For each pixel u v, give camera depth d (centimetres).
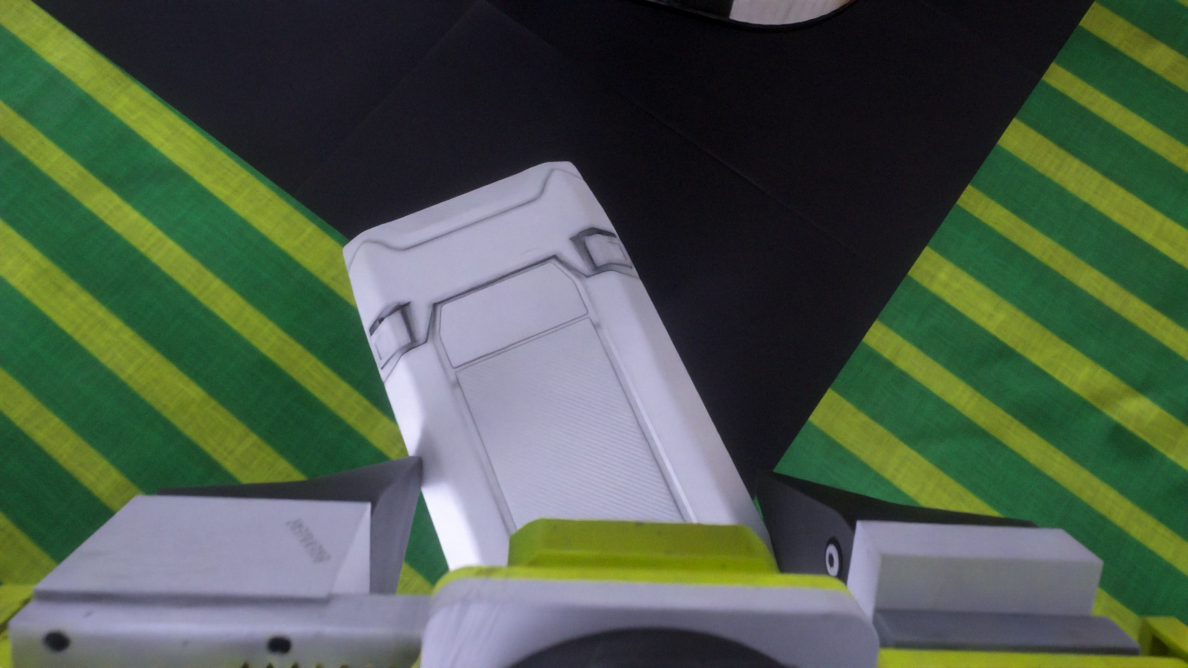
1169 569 31.2
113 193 33.7
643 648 8.9
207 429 31.2
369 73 35.7
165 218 33.5
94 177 33.9
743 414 32.2
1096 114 36.6
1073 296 34.1
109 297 32.5
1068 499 31.8
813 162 35.3
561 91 35.8
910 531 13.9
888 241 34.5
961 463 32.0
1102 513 31.7
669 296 33.4
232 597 10.8
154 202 33.7
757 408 32.3
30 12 35.9
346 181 34.2
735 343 33.0
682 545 10.4
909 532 13.9
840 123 35.9
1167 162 36.0
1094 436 32.5
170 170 34.1
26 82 34.9
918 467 31.9
